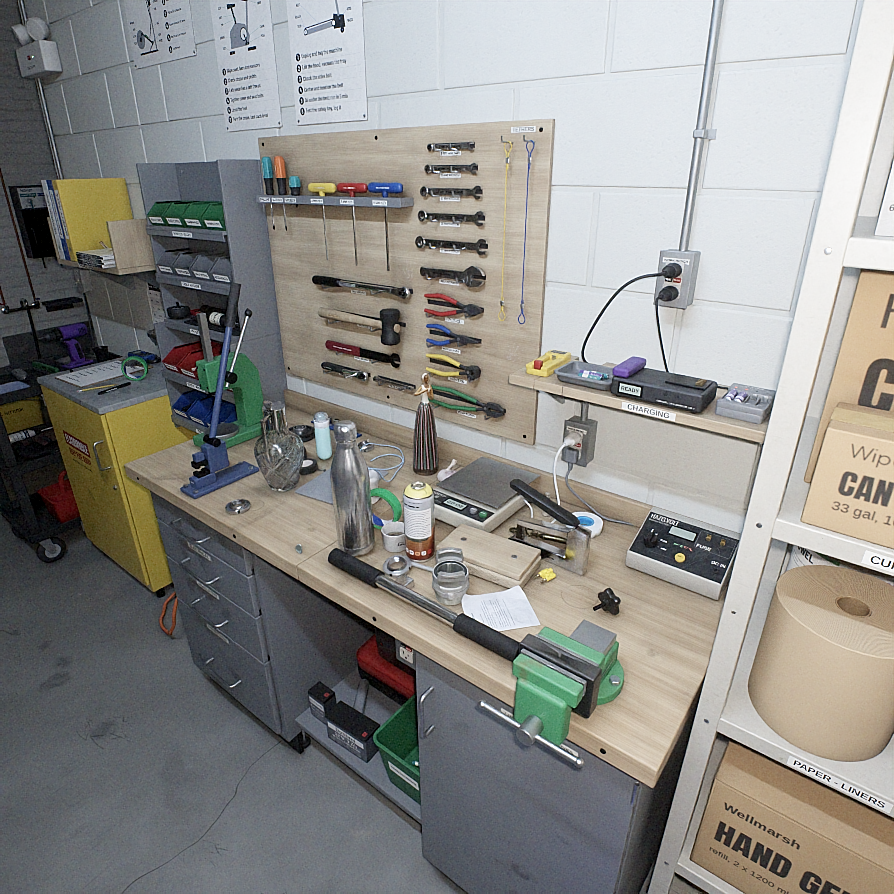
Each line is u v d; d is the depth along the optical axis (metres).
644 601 1.136
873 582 0.868
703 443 1.240
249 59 1.674
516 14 1.176
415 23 1.321
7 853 1.541
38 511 2.855
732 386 1.071
